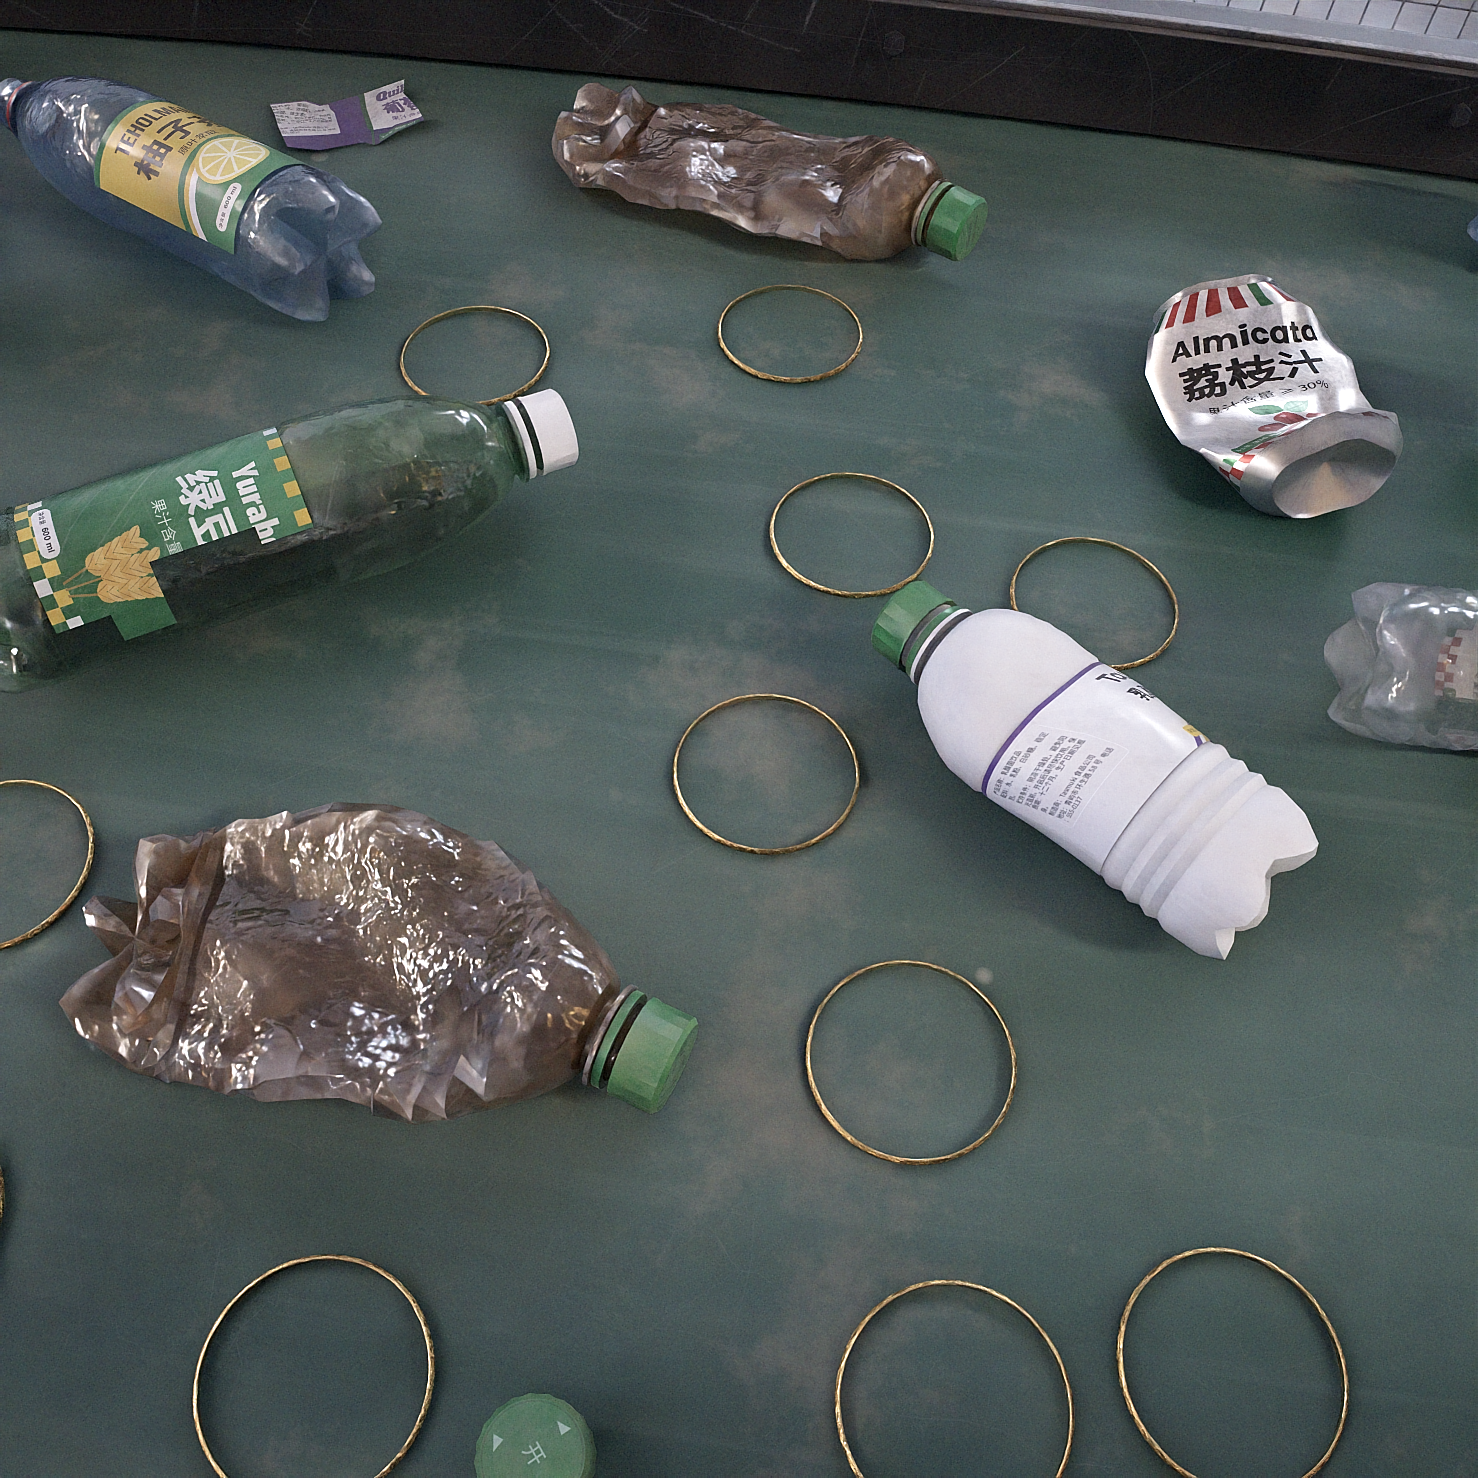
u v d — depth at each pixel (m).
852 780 0.470
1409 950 0.439
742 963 0.430
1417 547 0.540
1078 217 0.657
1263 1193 0.393
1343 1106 0.409
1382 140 0.675
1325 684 0.500
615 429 0.563
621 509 0.538
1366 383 0.596
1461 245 0.657
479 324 0.598
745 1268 0.378
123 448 0.550
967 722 0.434
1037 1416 0.358
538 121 0.689
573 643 0.500
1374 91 0.654
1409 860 0.458
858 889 0.446
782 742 0.478
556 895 0.442
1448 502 0.555
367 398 0.570
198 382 0.573
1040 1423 0.357
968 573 0.524
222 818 0.454
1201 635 0.511
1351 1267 0.382
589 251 0.629
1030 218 0.655
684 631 0.504
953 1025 0.420
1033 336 0.605
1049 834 0.436
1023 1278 0.378
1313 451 0.517
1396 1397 0.362
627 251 0.630
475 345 0.590
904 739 0.480
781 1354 0.365
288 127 0.676
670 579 0.518
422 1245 0.379
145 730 0.473
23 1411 0.350
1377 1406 0.361
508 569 0.519
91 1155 0.389
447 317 0.600
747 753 0.475
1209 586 0.525
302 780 0.463
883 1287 0.376
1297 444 0.518
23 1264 0.371
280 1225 0.380
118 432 0.555
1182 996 0.428
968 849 0.456
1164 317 0.573
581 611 0.508
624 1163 0.394
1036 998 0.426
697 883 0.446
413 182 0.657
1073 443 0.567
